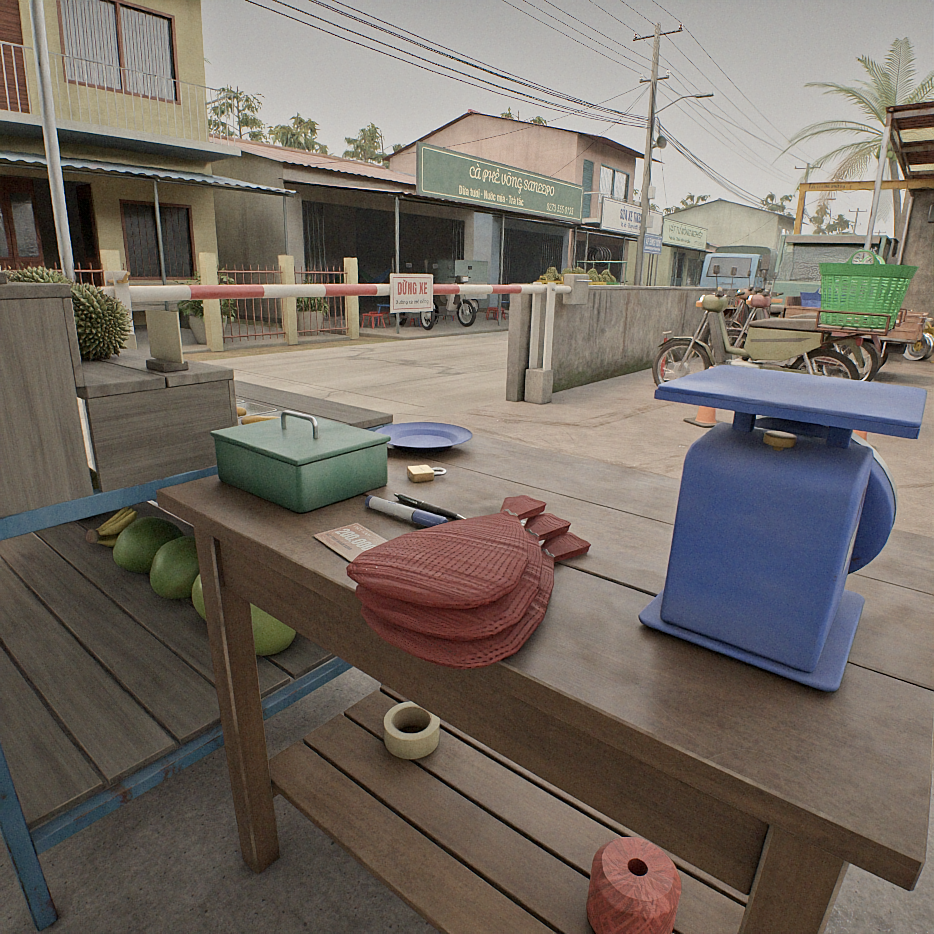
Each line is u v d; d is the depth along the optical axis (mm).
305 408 1452
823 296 4716
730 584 509
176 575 1601
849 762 406
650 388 6344
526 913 861
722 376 562
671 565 541
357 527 774
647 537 769
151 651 1437
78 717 1208
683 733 435
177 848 1153
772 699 472
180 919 1018
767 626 496
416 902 874
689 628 541
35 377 825
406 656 672
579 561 700
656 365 5830
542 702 494
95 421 902
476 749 1191
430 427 1226
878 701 468
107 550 1950
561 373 5998
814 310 7515
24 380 815
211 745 1191
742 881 464
